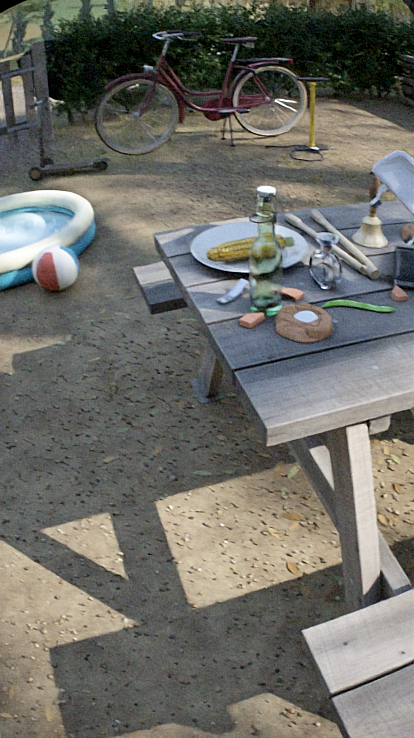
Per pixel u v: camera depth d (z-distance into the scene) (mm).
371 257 1205
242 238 1272
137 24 4581
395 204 1439
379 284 1119
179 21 4695
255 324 1016
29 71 4152
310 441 1289
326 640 904
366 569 1031
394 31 5159
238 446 1846
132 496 1717
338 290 1102
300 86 4117
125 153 4114
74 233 2741
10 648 1356
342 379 904
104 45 4729
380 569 1044
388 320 1024
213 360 1760
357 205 1426
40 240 2648
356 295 1097
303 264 1184
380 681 844
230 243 1158
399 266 1125
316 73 5461
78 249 2810
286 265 1140
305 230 1281
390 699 820
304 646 925
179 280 1161
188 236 1300
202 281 1141
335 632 914
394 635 902
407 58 5293
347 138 4426
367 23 4991
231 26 4976
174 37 4688
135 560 1547
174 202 3351
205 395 2012
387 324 1014
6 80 4129
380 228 1229
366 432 959
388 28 5095
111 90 3713
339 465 1014
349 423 884
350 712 811
